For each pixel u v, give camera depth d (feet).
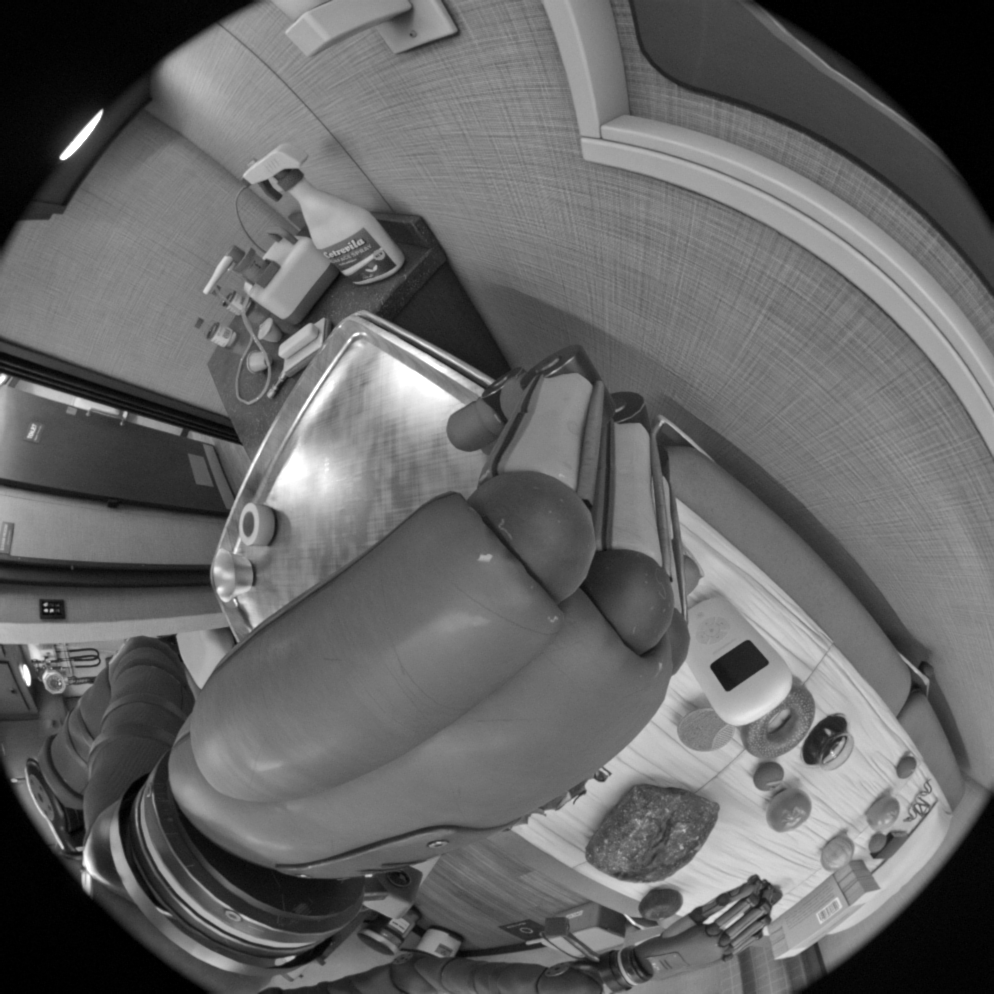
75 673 2.265
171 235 1.130
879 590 0.882
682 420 1.408
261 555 1.164
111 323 1.125
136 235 0.836
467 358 2.143
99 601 1.931
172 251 1.243
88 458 2.666
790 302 0.468
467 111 0.436
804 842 0.601
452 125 0.505
